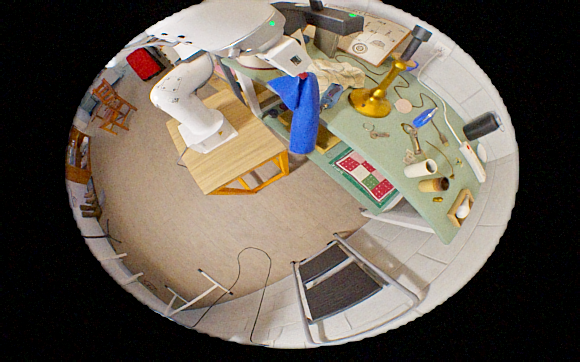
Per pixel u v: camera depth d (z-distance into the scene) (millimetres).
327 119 395
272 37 83
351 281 461
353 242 907
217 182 432
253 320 449
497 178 281
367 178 873
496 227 148
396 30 274
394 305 230
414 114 411
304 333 240
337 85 365
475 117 351
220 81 1159
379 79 445
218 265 945
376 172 882
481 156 379
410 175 344
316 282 679
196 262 940
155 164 1133
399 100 395
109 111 912
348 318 274
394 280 338
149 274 840
